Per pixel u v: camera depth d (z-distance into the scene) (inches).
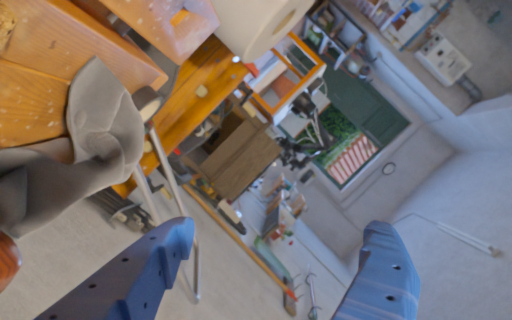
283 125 338.52
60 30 10.94
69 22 10.97
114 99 14.58
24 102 12.26
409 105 251.20
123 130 16.28
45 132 14.76
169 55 18.06
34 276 34.42
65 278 37.11
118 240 50.51
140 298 3.67
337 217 259.09
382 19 196.60
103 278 3.66
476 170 205.18
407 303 3.18
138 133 16.38
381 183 256.67
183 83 54.57
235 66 53.95
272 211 147.52
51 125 14.69
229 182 106.33
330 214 259.31
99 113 14.57
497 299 120.37
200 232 78.71
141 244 4.11
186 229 4.55
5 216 14.55
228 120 156.69
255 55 35.28
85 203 51.34
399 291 3.29
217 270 69.78
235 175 106.18
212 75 54.20
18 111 12.39
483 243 142.25
